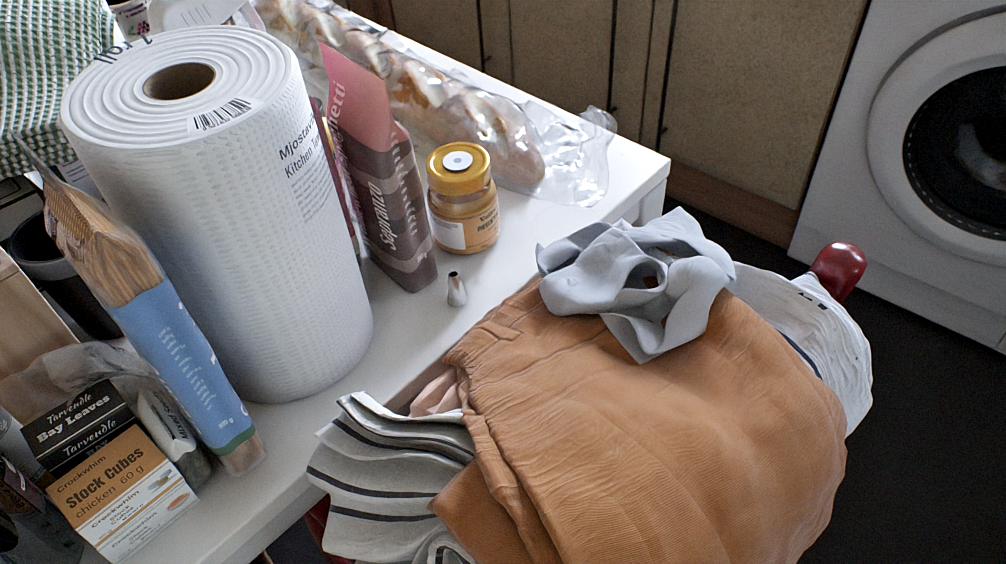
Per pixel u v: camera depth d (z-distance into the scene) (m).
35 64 0.629
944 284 1.428
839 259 0.588
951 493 1.283
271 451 0.567
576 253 0.621
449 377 0.568
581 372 0.508
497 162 0.759
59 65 0.636
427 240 0.639
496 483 0.423
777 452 0.464
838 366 0.554
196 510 0.537
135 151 0.408
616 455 0.434
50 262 0.568
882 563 1.209
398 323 0.648
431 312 0.655
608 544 0.394
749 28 1.375
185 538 0.523
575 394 0.486
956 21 1.152
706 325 0.533
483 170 0.643
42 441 0.498
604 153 0.796
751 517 0.437
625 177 0.767
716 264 0.542
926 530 1.242
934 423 1.377
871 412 1.400
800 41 1.325
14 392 0.572
